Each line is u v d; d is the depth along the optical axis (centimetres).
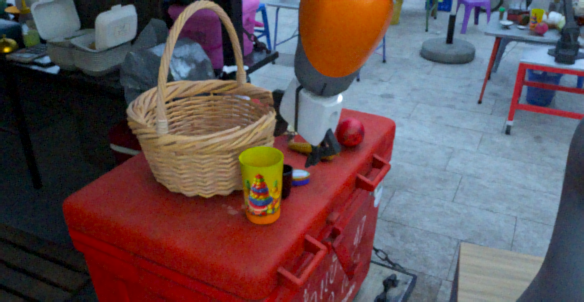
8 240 183.7
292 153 124.8
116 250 104.5
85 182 222.2
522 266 108.6
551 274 82.6
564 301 80.4
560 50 314.3
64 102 226.6
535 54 325.2
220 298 94.4
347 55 74.0
